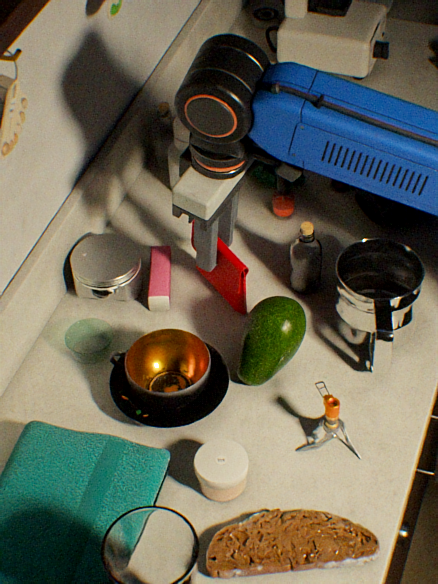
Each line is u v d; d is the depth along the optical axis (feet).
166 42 5.268
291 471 3.938
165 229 4.870
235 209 4.322
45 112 4.193
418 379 4.212
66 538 3.624
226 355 4.337
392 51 5.783
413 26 5.945
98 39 4.510
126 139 4.890
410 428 4.050
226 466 3.792
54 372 4.310
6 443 4.076
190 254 4.751
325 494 3.863
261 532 3.710
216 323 4.460
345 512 3.808
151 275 4.548
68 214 4.470
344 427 3.962
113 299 4.530
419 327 4.400
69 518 3.679
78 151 4.566
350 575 3.635
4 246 4.110
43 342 4.424
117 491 3.753
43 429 3.955
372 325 4.213
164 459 3.852
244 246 4.773
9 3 2.682
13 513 3.701
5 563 3.568
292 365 4.287
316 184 5.045
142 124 5.038
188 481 3.925
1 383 4.206
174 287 4.614
